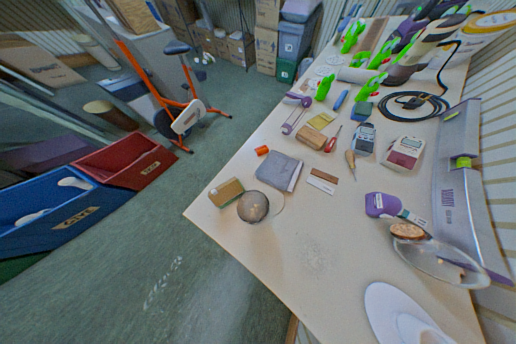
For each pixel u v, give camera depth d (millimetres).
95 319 885
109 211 1143
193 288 901
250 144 491
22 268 1010
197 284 908
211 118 1743
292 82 2067
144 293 910
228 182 342
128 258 1002
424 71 658
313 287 289
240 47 2135
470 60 713
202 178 1300
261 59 2102
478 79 604
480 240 294
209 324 829
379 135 495
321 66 751
